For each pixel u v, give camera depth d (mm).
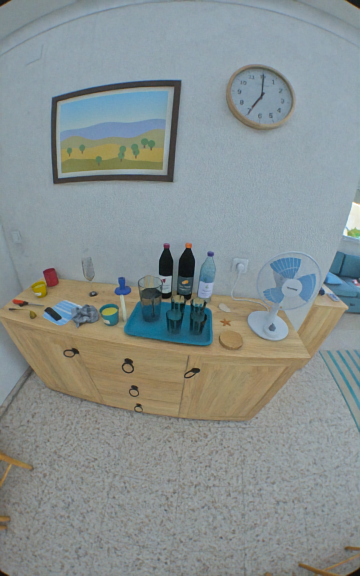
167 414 1066
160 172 722
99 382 918
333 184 643
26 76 428
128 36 368
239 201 762
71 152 681
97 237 920
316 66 353
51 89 499
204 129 613
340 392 1221
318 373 1435
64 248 971
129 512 578
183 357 704
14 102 505
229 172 700
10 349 1067
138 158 694
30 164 711
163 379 812
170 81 493
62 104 546
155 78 498
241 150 643
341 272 2550
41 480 614
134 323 777
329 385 1304
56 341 767
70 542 345
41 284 909
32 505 461
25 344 834
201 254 921
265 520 515
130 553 365
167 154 678
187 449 941
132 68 470
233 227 830
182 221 840
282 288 621
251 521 525
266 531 454
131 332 724
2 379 958
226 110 557
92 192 793
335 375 1386
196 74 479
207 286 887
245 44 364
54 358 854
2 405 907
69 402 1127
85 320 741
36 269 1073
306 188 682
